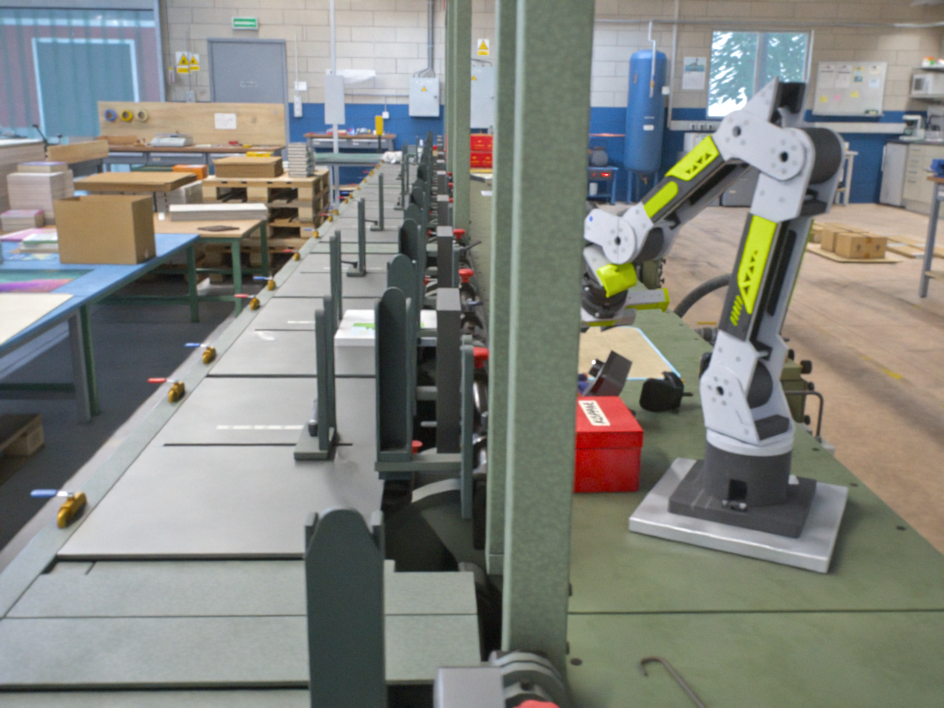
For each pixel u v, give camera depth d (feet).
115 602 2.870
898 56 42.271
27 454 11.752
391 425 3.729
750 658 2.621
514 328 2.081
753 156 3.126
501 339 2.920
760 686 2.495
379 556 1.674
